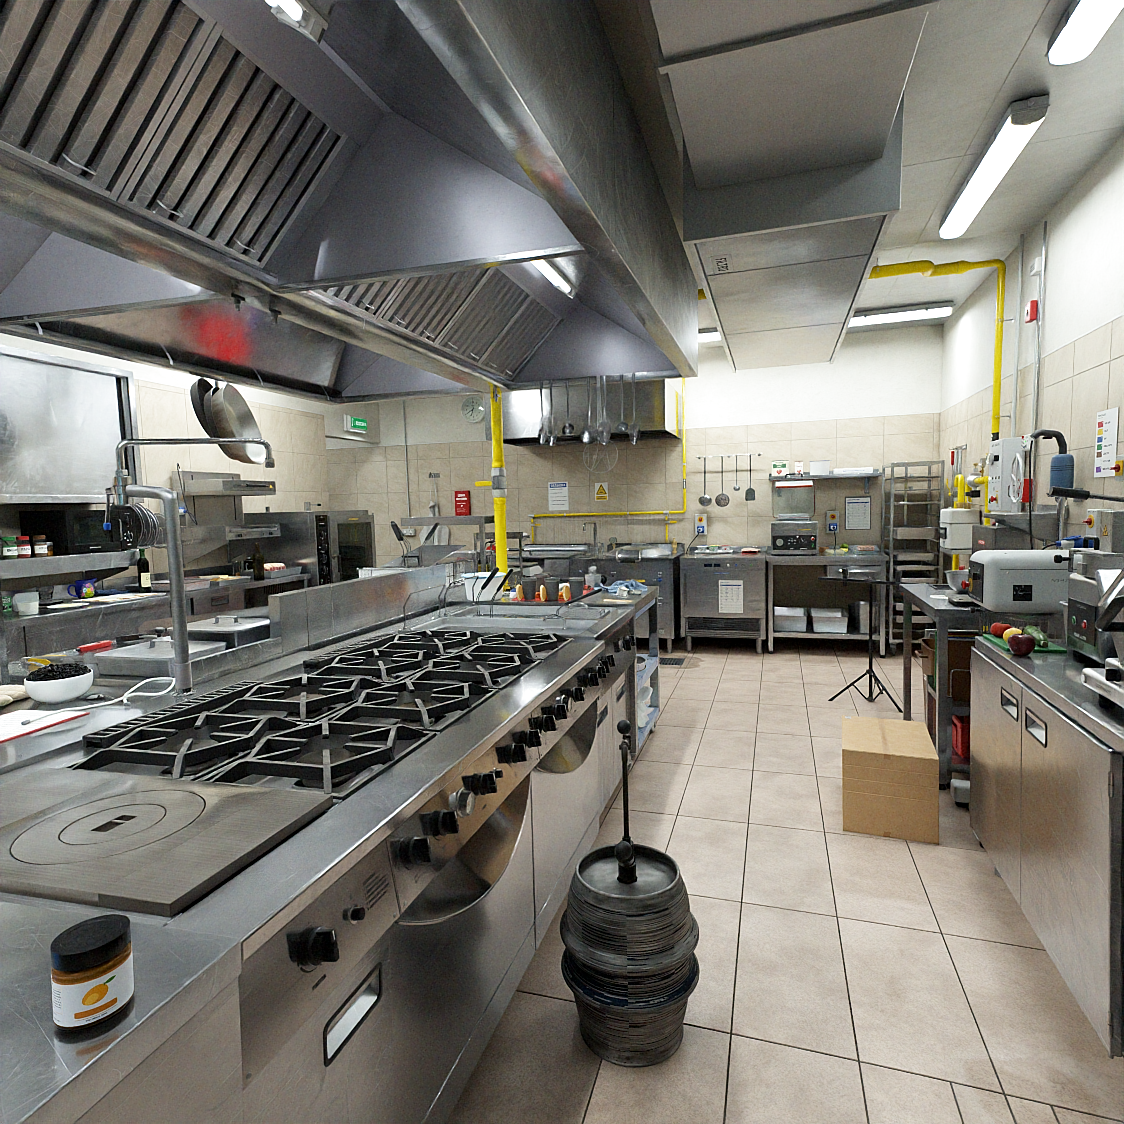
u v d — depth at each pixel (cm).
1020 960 219.0
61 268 254.5
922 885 260.3
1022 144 303.4
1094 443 338.2
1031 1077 176.8
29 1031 76.5
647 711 424.2
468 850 163.5
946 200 377.2
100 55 151.3
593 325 414.7
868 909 245.3
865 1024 193.4
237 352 369.2
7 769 156.3
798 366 684.4
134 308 245.7
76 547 430.3
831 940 228.7
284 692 202.3
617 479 745.6
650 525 739.3
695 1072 178.3
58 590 459.3
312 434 705.6
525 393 657.0
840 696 503.5
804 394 684.9
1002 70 266.2
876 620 623.0
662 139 303.1
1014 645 233.3
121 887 102.5
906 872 268.6
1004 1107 168.5
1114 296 323.0
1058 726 186.4
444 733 171.0
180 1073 82.5
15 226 244.9
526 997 205.7
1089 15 225.8
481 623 338.6
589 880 190.3
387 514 831.0
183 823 122.4
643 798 338.3
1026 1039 188.5
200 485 536.1
